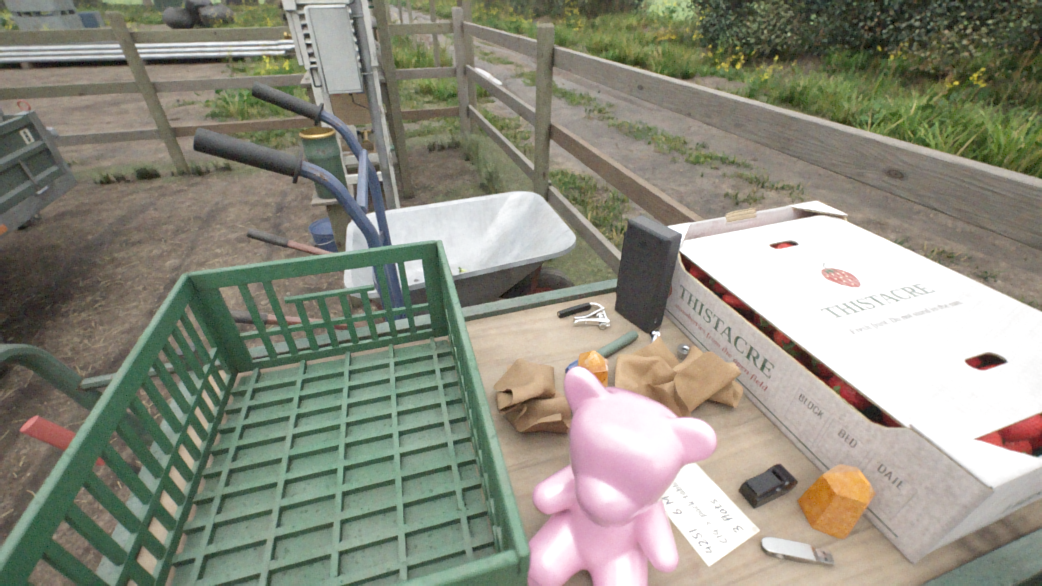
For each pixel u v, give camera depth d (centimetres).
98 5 3385.3
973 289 56.3
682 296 65.4
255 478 47.3
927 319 51.2
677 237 58.3
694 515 43.9
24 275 250.3
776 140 103.5
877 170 83.5
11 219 195.2
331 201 186.0
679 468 31.8
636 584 35.3
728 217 72.5
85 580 30.4
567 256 263.3
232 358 57.9
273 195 345.1
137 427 63.1
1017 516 43.7
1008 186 66.3
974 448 35.9
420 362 61.8
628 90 158.9
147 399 173.6
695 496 45.5
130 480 36.3
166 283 241.3
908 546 40.1
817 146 94.0
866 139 84.4
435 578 24.3
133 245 278.8
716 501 45.1
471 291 153.1
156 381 181.7
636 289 65.5
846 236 68.3
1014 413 39.9
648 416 33.2
